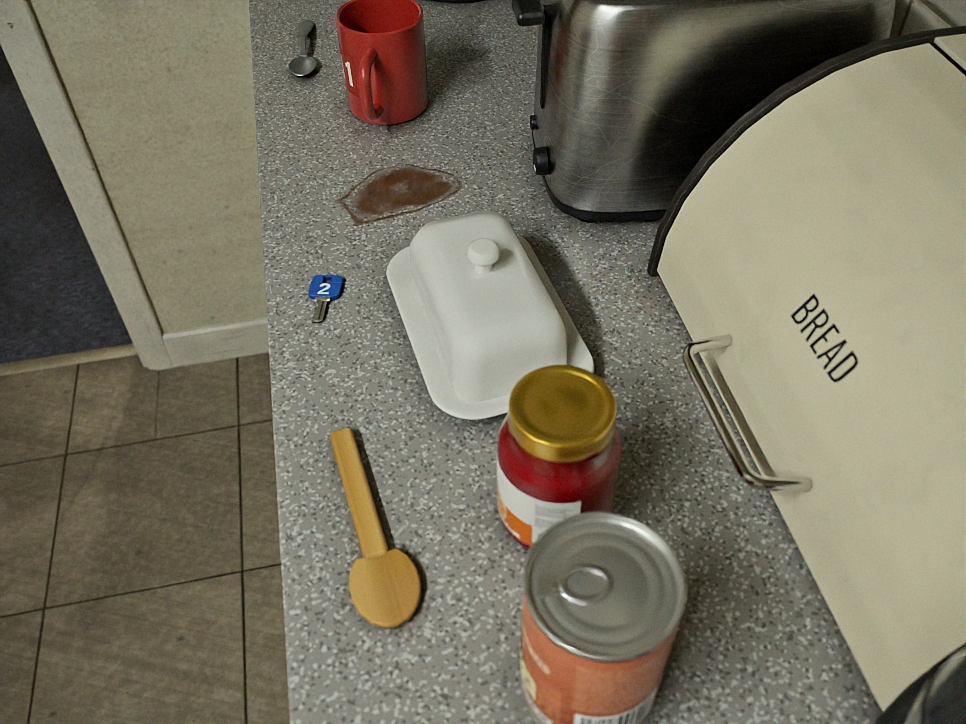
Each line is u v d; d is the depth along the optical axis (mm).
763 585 529
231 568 1563
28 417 1803
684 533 554
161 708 1397
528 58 954
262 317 1860
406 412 623
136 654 1458
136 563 1572
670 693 486
